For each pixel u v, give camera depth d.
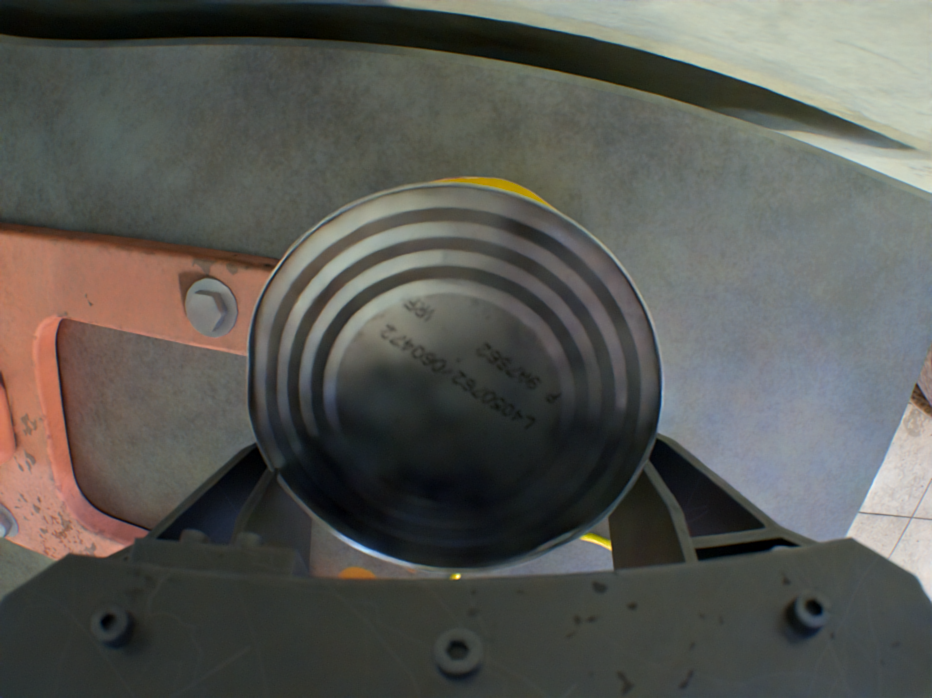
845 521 0.218
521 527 0.103
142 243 0.181
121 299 0.182
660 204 0.177
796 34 0.116
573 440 0.097
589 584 0.055
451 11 0.178
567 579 0.055
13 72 0.167
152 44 0.165
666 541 0.088
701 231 0.180
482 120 0.171
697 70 0.188
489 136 0.173
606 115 0.169
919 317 0.183
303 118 0.173
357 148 0.176
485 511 0.103
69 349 0.208
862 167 0.169
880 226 0.173
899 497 1.209
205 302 0.173
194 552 0.060
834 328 0.188
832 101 0.165
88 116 0.173
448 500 0.102
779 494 0.213
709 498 0.105
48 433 0.207
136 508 0.235
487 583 0.055
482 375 0.093
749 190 0.173
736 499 0.099
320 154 0.177
